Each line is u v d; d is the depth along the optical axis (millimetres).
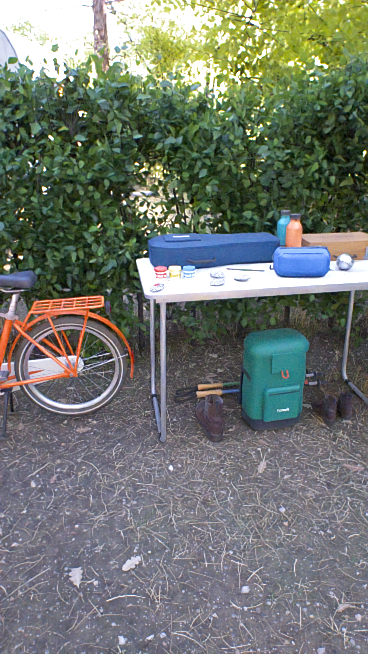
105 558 1508
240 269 2008
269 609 1342
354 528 1614
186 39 10055
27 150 2351
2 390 2087
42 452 2013
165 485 1821
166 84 2218
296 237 2090
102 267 2531
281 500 1741
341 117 2371
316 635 1271
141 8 10649
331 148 2511
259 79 5131
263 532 1602
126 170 2581
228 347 2998
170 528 1621
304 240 2159
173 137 2239
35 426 2198
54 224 2406
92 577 1443
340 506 1707
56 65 2139
